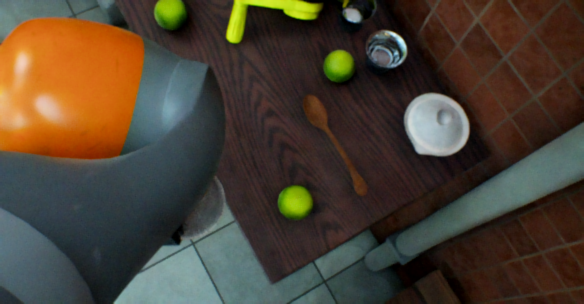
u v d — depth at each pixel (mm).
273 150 908
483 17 818
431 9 922
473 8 829
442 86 988
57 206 257
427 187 919
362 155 924
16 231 234
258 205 874
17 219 239
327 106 947
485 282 1193
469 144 956
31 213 245
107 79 356
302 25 995
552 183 742
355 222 884
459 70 930
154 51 388
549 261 949
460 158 945
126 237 293
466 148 952
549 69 748
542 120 806
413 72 991
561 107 761
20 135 344
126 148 363
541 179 752
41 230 244
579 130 667
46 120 341
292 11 934
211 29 970
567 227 865
